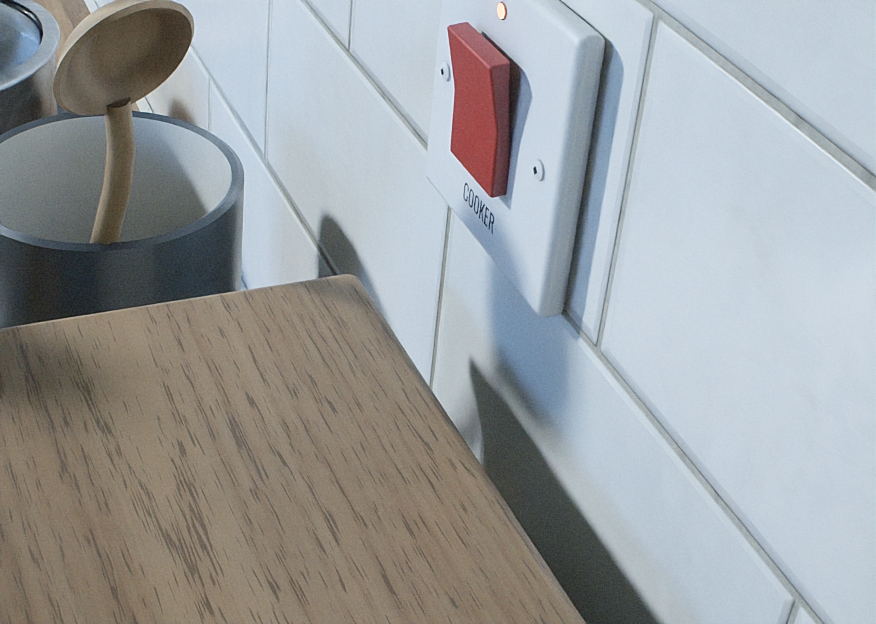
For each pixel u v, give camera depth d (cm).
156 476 38.1
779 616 32.8
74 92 43.0
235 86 70.2
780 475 32.0
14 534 35.8
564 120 37.0
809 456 30.9
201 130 58.6
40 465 38.0
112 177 46.7
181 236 52.0
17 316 53.0
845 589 30.3
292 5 59.8
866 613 29.7
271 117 65.2
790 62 29.3
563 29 36.3
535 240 39.6
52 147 59.1
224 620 34.1
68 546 35.6
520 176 39.9
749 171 31.4
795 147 29.6
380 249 54.3
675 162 34.2
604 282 38.4
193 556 35.8
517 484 45.8
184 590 34.8
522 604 35.4
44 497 37.0
